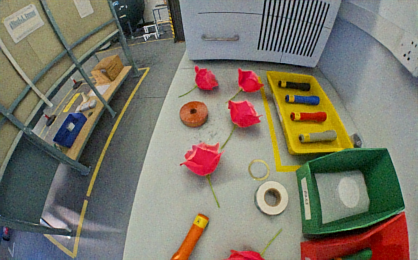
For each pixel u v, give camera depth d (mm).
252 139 368
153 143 381
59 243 701
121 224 888
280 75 484
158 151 365
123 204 984
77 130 1177
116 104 1700
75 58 904
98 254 721
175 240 241
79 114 1255
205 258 218
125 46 1630
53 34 630
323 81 508
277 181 298
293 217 247
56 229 677
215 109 438
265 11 382
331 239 168
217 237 242
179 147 369
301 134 335
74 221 857
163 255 222
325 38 403
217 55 558
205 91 491
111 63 1604
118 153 1268
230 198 287
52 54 681
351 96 397
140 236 244
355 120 381
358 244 166
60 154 838
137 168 1171
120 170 1163
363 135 340
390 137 223
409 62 114
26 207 487
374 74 270
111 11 1201
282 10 365
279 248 214
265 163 326
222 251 224
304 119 372
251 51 524
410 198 119
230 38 461
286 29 420
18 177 477
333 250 180
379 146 265
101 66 1547
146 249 228
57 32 646
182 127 406
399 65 165
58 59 738
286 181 295
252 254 182
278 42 471
